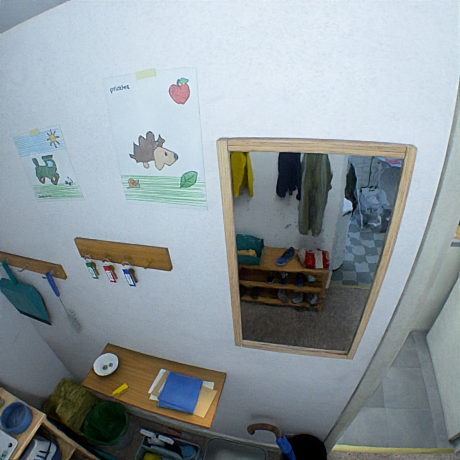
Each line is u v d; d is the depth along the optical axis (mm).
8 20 429
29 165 689
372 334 676
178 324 870
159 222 665
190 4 399
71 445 1057
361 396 824
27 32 485
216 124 504
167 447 1311
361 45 367
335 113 436
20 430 778
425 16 312
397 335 634
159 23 427
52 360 1437
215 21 406
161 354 1019
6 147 682
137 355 1048
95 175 644
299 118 458
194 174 570
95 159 619
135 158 587
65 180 678
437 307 1752
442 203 438
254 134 496
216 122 502
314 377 847
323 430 1080
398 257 540
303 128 466
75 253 831
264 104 462
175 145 547
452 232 462
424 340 1833
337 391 866
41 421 848
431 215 465
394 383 1596
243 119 486
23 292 977
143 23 433
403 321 605
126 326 977
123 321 964
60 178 680
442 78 350
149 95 504
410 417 1367
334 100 426
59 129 599
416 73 361
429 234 476
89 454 1134
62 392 1376
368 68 382
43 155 655
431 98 373
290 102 448
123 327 989
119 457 1353
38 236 850
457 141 378
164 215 649
